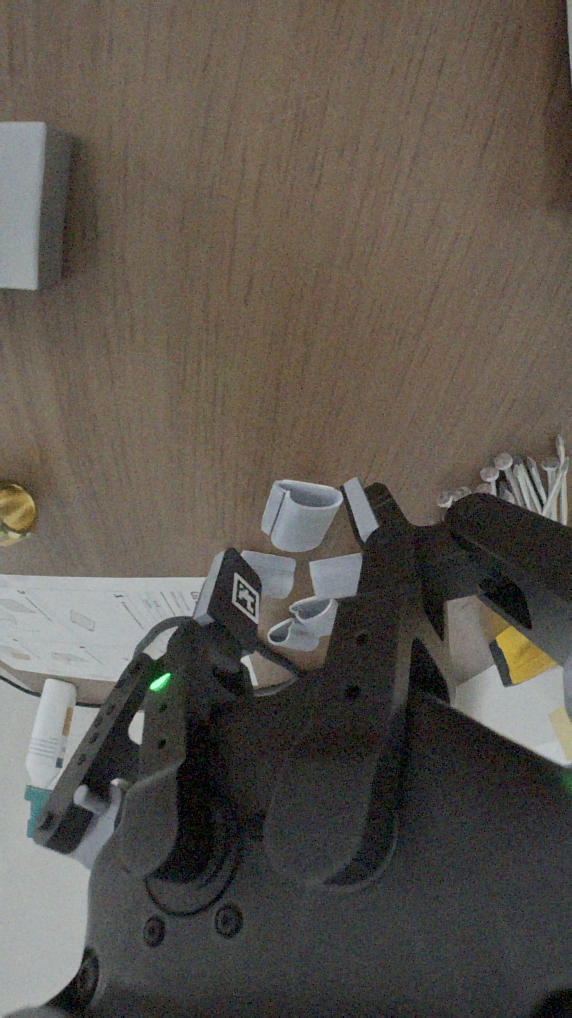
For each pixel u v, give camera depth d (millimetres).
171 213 67
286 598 195
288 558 164
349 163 61
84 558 161
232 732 53
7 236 54
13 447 111
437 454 127
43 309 79
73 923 205
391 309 89
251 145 58
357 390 107
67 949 180
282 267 80
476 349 97
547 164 56
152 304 84
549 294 83
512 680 253
